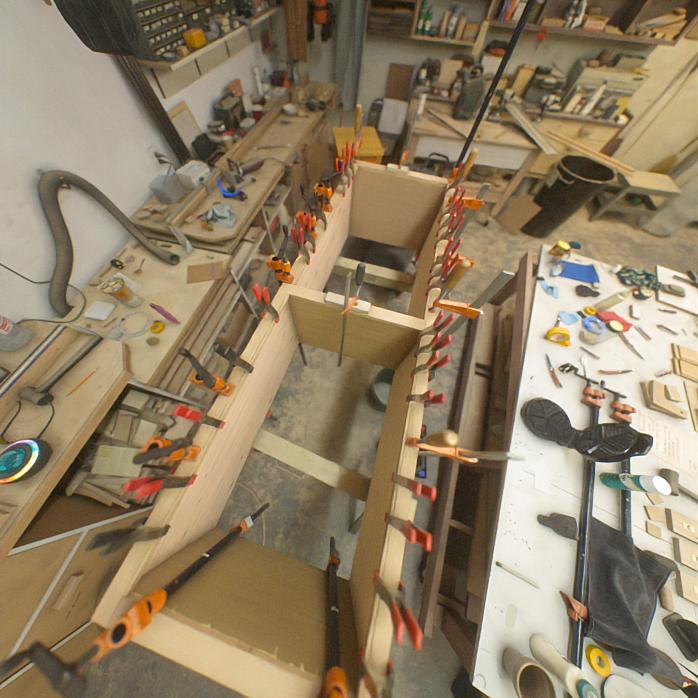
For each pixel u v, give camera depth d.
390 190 1.347
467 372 1.753
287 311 0.960
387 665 0.446
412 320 0.815
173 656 0.440
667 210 3.223
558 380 1.178
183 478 0.540
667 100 2.497
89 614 1.113
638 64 2.236
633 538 0.898
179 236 1.385
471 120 2.384
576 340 1.309
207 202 1.540
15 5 0.900
